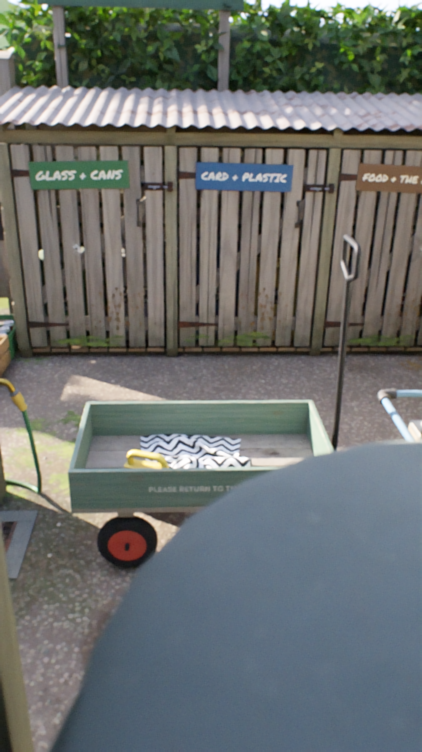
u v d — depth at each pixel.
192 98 3.516
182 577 0.288
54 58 3.785
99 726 0.230
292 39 3.870
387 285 3.684
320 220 3.314
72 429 2.817
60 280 3.319
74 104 3.280
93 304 3.384
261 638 0.255
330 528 0.319
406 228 3.301
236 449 2.208
